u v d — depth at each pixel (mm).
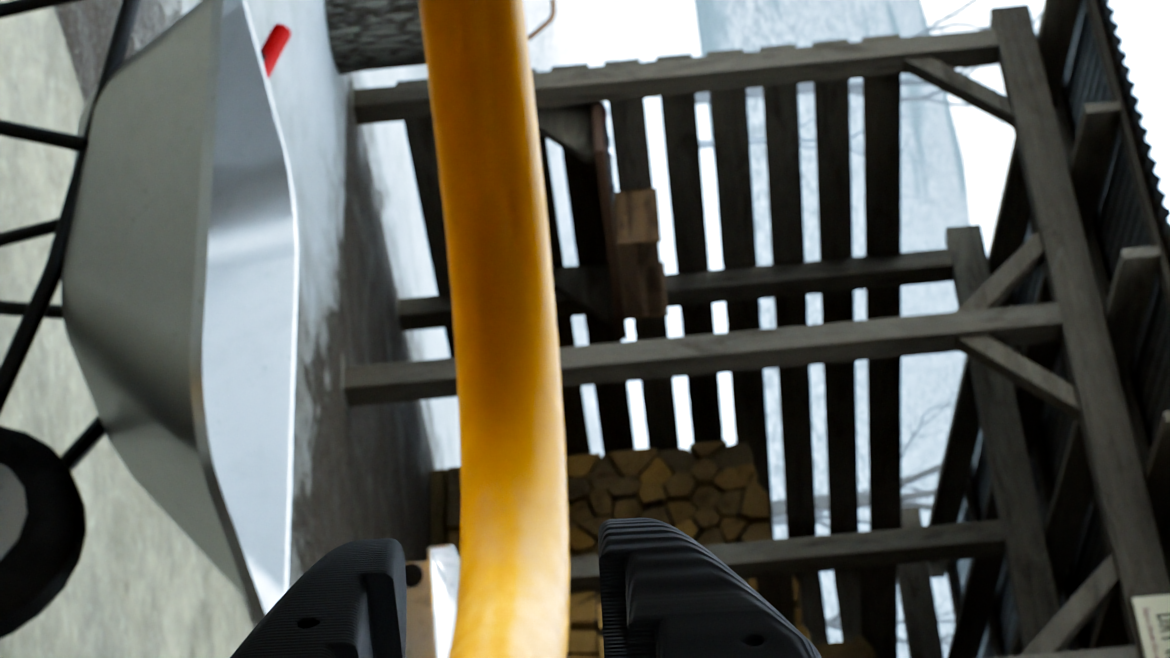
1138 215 8432
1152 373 8234
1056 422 9557
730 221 9864
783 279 9987
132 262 3272
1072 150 9188
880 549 9050
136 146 3406
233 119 3800
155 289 3220
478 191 1928
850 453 10934
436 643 2151
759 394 10624
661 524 200
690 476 10536
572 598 9096
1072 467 8788
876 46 9185
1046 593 8864
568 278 9961
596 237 9897
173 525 5479
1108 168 8802
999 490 9190
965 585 10467
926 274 9995
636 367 8269
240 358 3777
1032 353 9373
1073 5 9042
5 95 4418
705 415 10708
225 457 3658
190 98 3410
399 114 9250
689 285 10009
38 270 4534
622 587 197
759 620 185
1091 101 8999
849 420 10773
